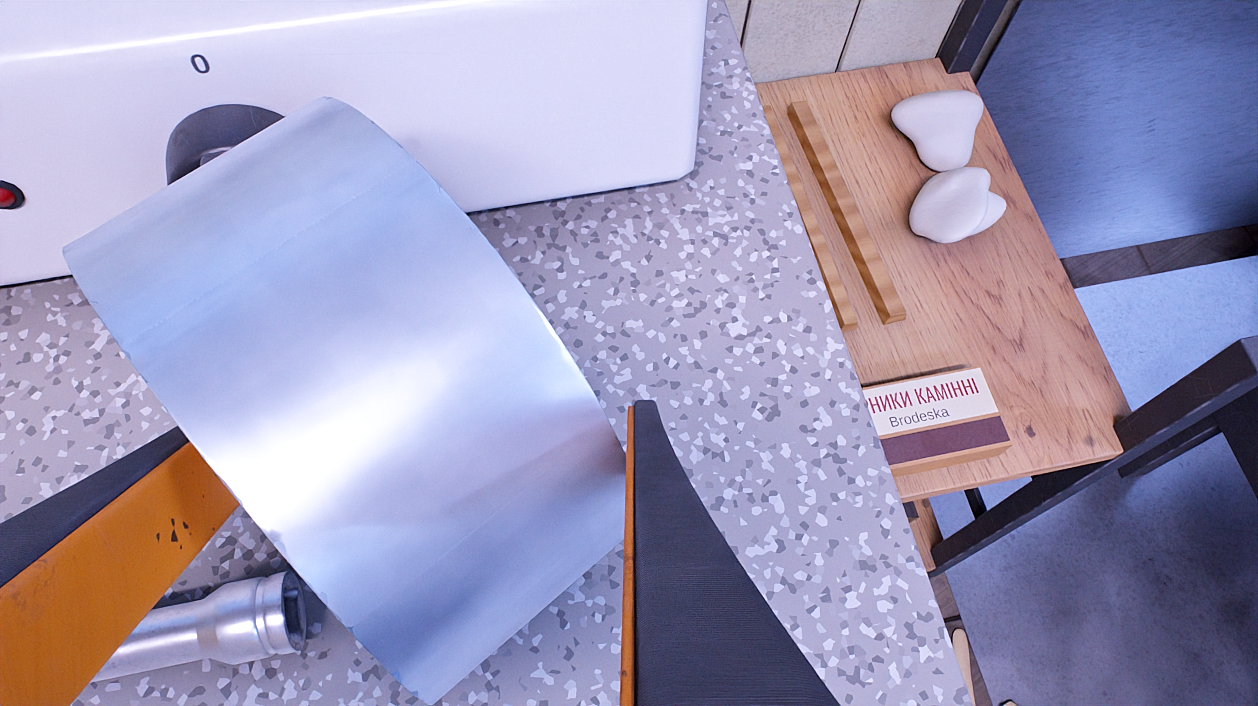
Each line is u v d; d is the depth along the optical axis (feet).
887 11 2.566
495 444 0.447
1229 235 4.406
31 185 0.689
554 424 0.462
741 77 0.944
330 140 0.475
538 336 0.452
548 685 0.683
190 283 0.427
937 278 2.425
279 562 0.714
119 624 0.377
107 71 0.628
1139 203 3.779
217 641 0.636
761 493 0.754
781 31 2.545
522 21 0.668
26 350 0.781
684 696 0.247
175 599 0.698
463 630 0.479
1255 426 3.083
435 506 0.437
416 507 0.432
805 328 0.821
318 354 0.419
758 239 0.860
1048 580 3.643
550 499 0.475
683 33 0.707
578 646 0.696
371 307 0.429
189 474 0.437
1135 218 3.902
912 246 2.465
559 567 0.513
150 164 0.697
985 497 3.781
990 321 2.376
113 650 0.373
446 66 0.684
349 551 0.420
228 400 0.406
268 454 0.406
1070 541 3.716
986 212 2.312
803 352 0.811
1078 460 2.221
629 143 0.787
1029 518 2.816
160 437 0.441
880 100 2.680
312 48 0.648
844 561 0.732
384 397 0.424
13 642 0.313
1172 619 3.597
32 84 0.624
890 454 2.114
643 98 0.750
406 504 0.430
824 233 2.472
